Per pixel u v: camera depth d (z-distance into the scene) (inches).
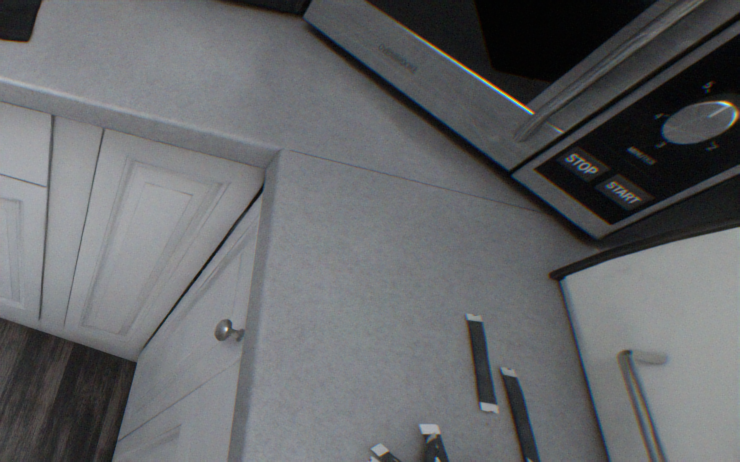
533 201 18.39
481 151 19.00
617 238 17.53
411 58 19.87
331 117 20.69
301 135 20.03
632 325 13.67
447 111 19.42
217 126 20.18
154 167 24.57
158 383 33.40
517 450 13.35
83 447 47.93
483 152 18.94
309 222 17.53
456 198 18.36
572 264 15.81
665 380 12.53
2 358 52.74
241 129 20.12
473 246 17.14
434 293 16.04
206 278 28.81
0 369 52.06
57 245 35.28
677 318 12.84
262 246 17.69
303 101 21.22
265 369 14.42
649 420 11.62
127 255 32.45
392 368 14.55
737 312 11.92
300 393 14.05
